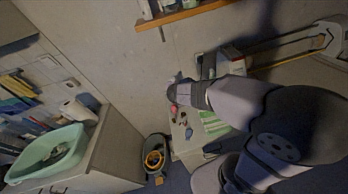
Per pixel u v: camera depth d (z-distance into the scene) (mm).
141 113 1233
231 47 809
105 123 906
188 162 938
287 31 922
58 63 732
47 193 794
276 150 127
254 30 861
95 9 608
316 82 710
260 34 893
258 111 131
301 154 107
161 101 1171
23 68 719
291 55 910
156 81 994
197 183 454
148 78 958
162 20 529
